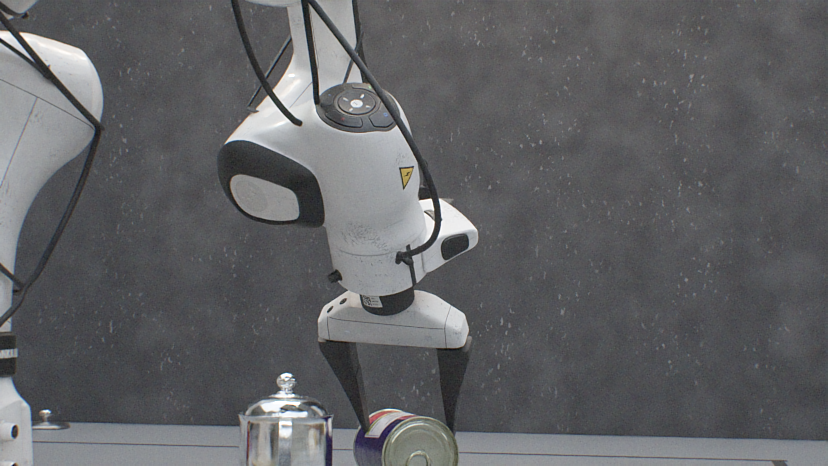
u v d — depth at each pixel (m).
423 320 1.517
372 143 1.384
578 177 2.383
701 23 2.361
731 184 2.347
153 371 2.469
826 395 2.318
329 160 1.399
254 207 1.456
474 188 2.405
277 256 2.447
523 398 2.380
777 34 2.349
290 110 1.439
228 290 2.463
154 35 2.490
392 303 1.505
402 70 2.434
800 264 2.328
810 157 2.332
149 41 2.491
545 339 2.379
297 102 1.474
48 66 1.321
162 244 2.476
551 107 2.392
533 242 2.387
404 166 1.411
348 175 1.398
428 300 1.526
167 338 2.469
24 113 1.335
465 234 1.500
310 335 2.437
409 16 2.436
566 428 2.370
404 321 1.523
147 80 2.489
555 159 2.388
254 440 1.535
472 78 2.412
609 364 2.368
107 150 2.497
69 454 1.971
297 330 2.441
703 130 2.354
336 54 1.481
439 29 2.427
